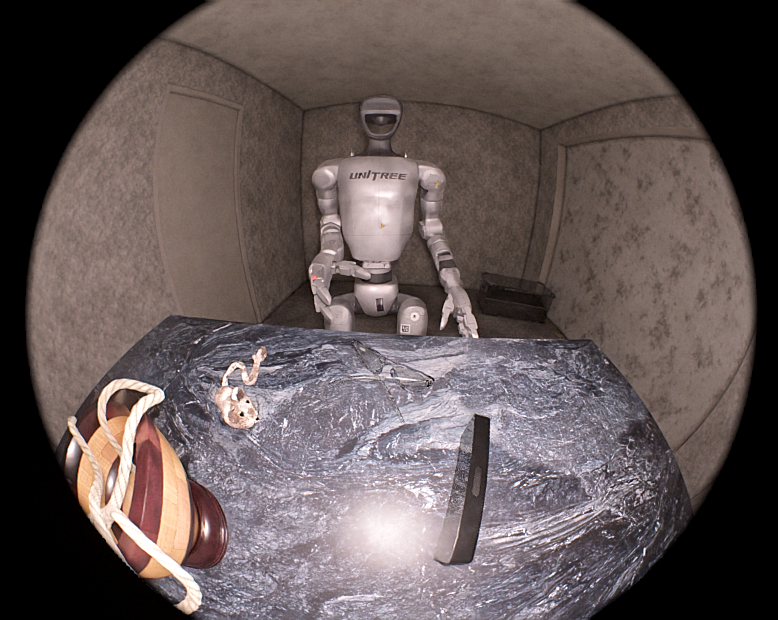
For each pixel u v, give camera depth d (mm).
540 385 302
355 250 536
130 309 469
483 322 1918
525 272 2409
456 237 2340
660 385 500
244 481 150
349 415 261
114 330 363
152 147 312
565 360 355
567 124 994
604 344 1152
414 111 1603
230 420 181
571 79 391
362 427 246
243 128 920
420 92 1309
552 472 162
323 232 550
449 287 560
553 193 1616
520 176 1853
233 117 783
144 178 364
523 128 1510
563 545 69
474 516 105
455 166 1916
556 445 196
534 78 606
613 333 1058
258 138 1138
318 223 2357
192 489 96
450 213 2204
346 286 2564
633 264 824
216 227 1073
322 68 820
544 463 177
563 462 169
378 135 390
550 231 1807
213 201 972
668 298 504
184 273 863
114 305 363
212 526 74
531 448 202
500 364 356
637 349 781
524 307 1917
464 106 1474
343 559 97
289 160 1721
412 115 1633
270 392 279
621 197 796
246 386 280
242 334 402
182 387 241
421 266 2559
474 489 128
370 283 598
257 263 1617
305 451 206
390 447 222
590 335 1342
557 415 240
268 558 77
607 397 244
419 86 1190
